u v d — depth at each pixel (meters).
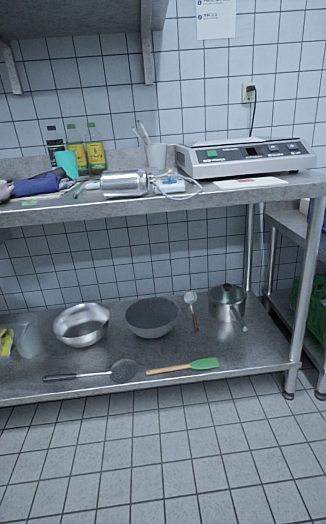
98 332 1.126
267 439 0.967
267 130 1.219
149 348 1.131
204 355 1.074
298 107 1.191
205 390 1.165
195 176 0.785
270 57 1.105
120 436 1.016
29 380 1.027
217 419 1.047
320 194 0.715
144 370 1.029
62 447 0.995
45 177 0.874
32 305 1.481
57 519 0.808
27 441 1.025
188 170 0.851
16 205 0.715
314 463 0.889
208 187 0.740
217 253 1.450
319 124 1.228
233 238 1.422
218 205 0.703
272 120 1.203
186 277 1.494
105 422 1.069
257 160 0.783
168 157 1.196
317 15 1.061
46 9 0.790
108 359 1.093
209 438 0.985
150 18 0.846
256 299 1.388
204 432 1.006
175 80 1.109
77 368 1.063
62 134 1.153
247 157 0.790
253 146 0.823
